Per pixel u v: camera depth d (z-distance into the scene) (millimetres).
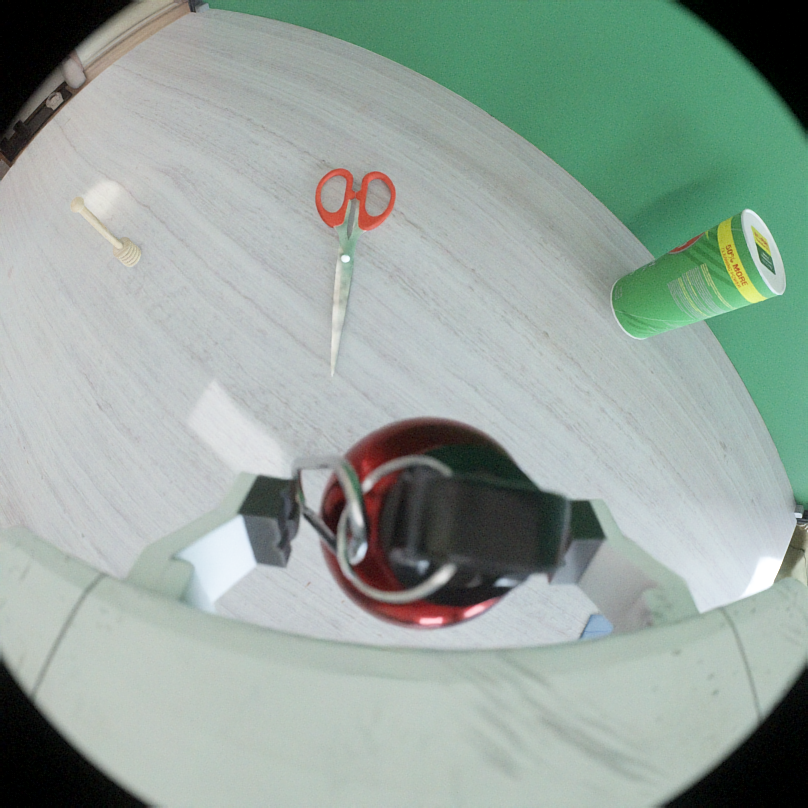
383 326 300
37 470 239
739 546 350
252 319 285
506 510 51
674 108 184
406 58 314
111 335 264
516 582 66
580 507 88
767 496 366
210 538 70
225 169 290
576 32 178
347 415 291
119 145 272
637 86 192
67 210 259
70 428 251
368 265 302
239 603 265
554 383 318
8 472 230
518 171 333
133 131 276
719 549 342
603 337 330
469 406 305
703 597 335
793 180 135
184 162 284
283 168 298
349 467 72
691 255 219
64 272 257
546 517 51
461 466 74
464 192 321
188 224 282
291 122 303
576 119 272
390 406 296
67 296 257
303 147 302
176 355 274
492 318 314
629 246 346
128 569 250
